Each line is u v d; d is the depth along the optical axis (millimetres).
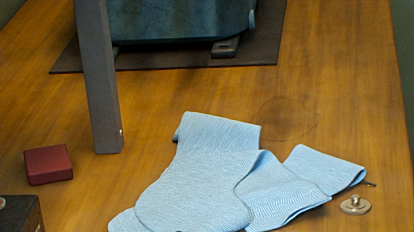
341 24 1490
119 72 1406
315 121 1194
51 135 1236
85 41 1105
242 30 1435
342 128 1169
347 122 1182
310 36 1458
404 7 1852
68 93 1355
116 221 1020
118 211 1045
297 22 1518
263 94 1283
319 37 1450
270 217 994
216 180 1058
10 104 1341
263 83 1316
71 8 1700
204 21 1407
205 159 1086
